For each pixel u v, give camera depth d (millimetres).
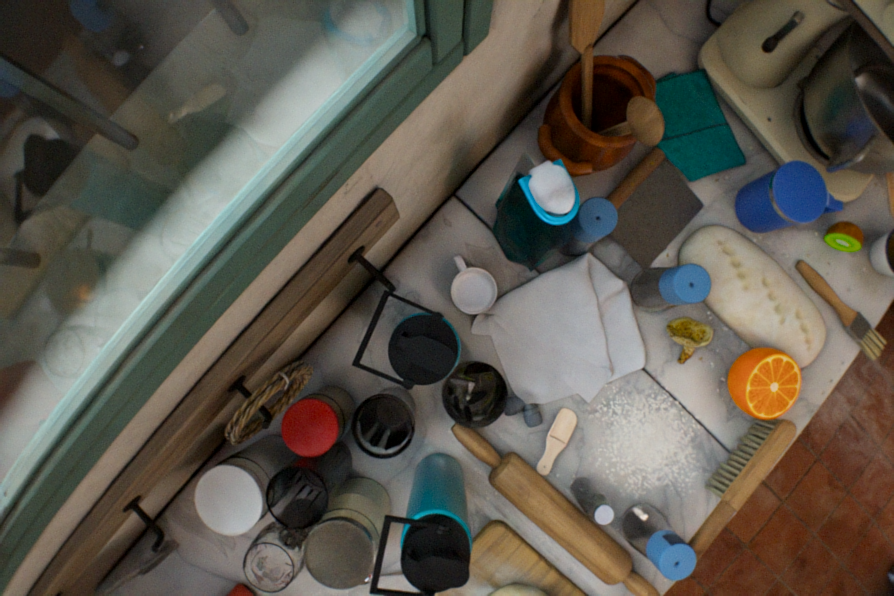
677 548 532
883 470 1461
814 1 484
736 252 626
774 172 589
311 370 471
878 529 1449
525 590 607
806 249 678
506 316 652
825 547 1451
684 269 550
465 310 655
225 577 656
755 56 610
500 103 543
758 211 625
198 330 327
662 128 417
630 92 541
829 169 553
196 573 656
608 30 729
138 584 655
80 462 313
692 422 666
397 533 659
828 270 676
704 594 1446
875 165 543
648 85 518
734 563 1449
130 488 394
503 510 660
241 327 397
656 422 665
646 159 665
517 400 648
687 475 662
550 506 607
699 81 684
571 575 655
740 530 1455
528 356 670
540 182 433
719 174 684
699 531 598
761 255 631
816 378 668
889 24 403
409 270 678
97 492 382
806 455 1466
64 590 436
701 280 549
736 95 656
